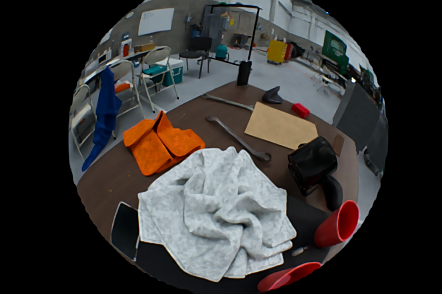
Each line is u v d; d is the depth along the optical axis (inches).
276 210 8.87
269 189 12.44
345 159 17.13
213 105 21.88
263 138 17.68
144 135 13.76
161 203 8.89
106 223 6.75
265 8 268.17
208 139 16.52
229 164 13.79
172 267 6.12
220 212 8.53
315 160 10.10
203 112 20.21
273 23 344.68
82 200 6.22
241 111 21.67
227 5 85.50
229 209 8.41
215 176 11.86
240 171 13.05
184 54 93.00
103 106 38.81
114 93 40.70
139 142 13.54
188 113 19.62
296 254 7.27
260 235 7.13
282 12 354.46
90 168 10.14
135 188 10.64
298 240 8.76
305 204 11.54
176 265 6.39
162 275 4.96
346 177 14.47
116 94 44.17
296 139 18.50
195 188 10.13
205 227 7.62
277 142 17.50
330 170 9.88
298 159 10.79
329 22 318.64
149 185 11.24
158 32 123.70
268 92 24.11
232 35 240.80
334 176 14.52
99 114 38.04
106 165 11.31
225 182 11.79
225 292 4.53
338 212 7.06
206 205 9.21
